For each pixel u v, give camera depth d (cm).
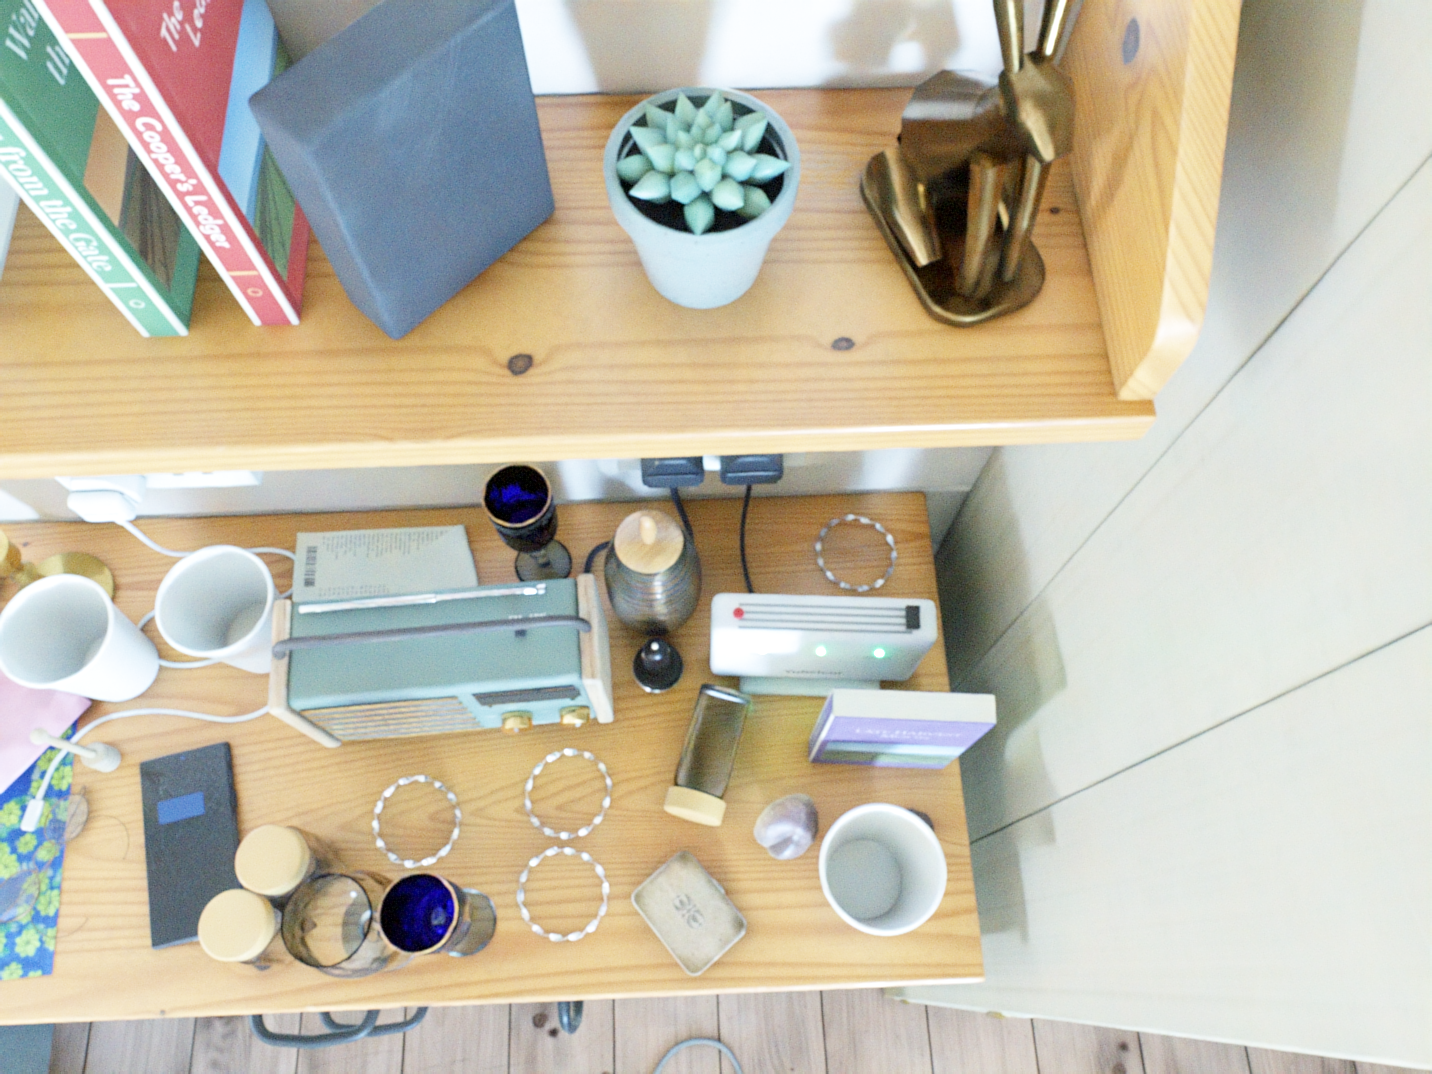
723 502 100.5
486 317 49.3
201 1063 155.6
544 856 88.9
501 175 46.2
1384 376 40.9
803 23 50.8
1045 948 83.6
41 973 85.5
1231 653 53.2
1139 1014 66.0
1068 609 75.8
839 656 86.0
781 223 44.3
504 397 47.8
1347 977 44.6
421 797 90.6
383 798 90.6
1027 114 39.5
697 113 44.1
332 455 47.6
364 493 97.2
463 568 97.3
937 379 48.2
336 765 91.6
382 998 85.0
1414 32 38.6
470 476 94.8
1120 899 68.3
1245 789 52.3
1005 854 93.5
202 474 84.8
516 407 47.6
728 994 159.1
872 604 82.7
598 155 52.6
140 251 44.7
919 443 48.8
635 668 93.0
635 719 93.1
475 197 45.9
